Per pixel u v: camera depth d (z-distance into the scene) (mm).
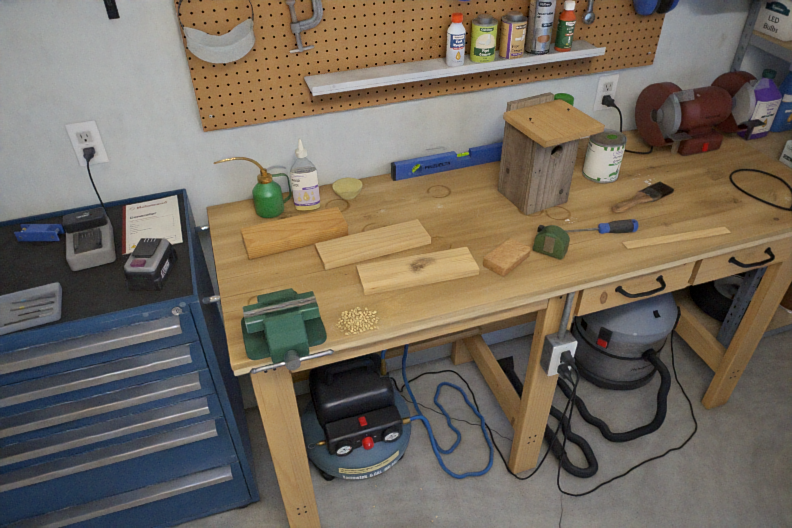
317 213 1574
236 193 1685
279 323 1150
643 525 1869
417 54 1582
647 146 1915
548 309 1527
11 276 1356
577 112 1534
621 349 2105
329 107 1594
